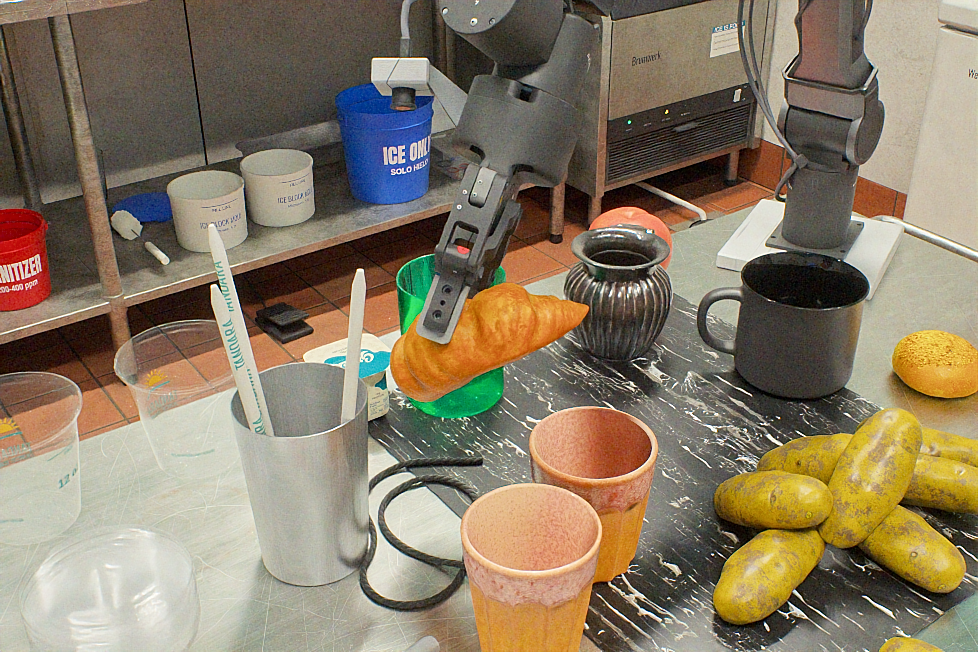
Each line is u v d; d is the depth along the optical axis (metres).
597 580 0.744
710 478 0.842
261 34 3.179
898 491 0.732
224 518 0.809
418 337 0.695
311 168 2.826
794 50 3.322
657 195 3.524
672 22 3.087
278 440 0.680
